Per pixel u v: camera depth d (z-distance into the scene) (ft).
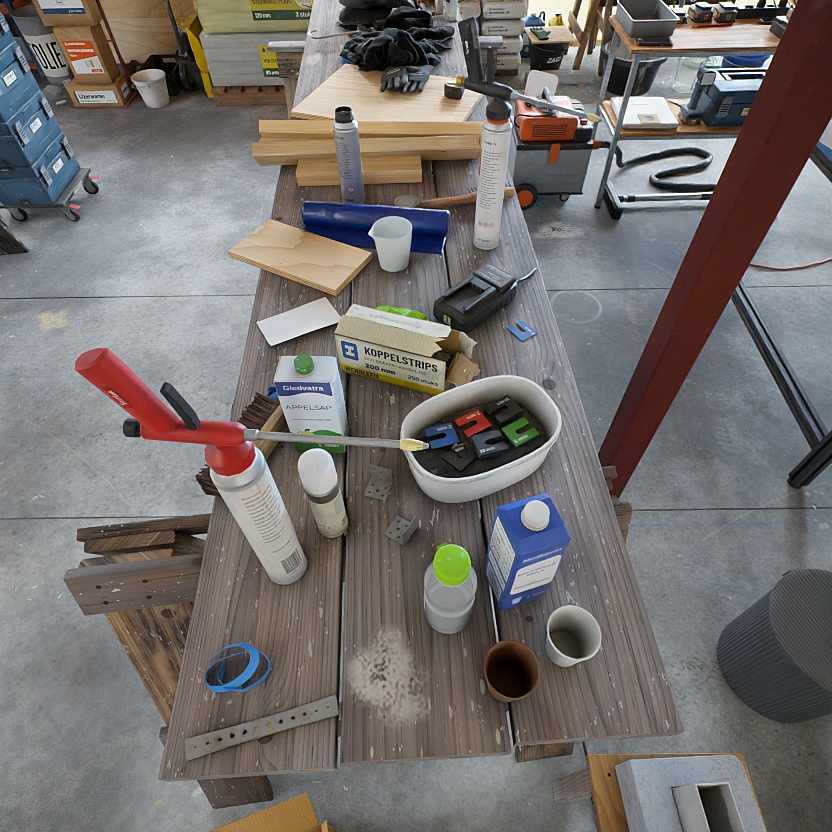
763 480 6.524
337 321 3.972
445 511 3.037
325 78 6.768
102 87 12.828
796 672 4.266
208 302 8.679
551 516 2.220
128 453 6.892
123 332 8.274
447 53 7.222
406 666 2.540
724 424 7.047
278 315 4.058
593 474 3.173
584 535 2.937
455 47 7.350
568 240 9.579
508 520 2.221
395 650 2.584
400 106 6.113
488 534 2.951
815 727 4.931
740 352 7.838
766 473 6.584
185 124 12.570
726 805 2.866
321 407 2.939
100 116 12.883
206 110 13.013
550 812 4.573
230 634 2.642
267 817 3.846
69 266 9.308
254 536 2.357
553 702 2.441
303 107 6.130
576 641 2.588
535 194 9.910
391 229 4.354
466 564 2.212
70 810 4.628
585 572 2.810
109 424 7.184
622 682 2.487
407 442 1.876
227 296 8.764
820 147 5.900
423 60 6.666
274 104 13.117
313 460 2.515
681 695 5.105
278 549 2.493
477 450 3.021
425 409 3.183
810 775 4.710
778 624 4.397
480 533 2.956
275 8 11.694
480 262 4.430
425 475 2.875
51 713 5.085
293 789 4.695
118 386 1.710
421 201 4.843
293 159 5.295
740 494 6.411
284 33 12.116
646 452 6.795
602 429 7.024
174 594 3.125
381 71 6.715
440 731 2.377
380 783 4.713
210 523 3.012
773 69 2.508
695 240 3.232
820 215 9.943
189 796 4.676
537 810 4.582
